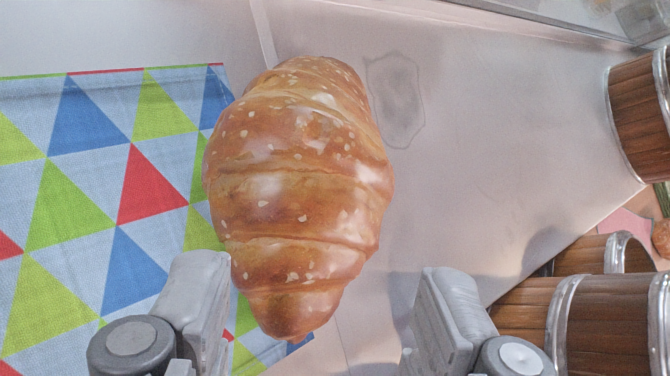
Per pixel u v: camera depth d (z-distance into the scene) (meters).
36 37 0.152
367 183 0.169
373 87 0.268
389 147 0.265
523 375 0.081
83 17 0.164
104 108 0.159
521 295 0.322
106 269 0.149
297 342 0.181
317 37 0.245
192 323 0.085
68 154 0.149
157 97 0.174
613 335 0.257
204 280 0.096
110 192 0.155
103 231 0.151
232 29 0.208
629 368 0.244
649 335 0.244
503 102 0.379
